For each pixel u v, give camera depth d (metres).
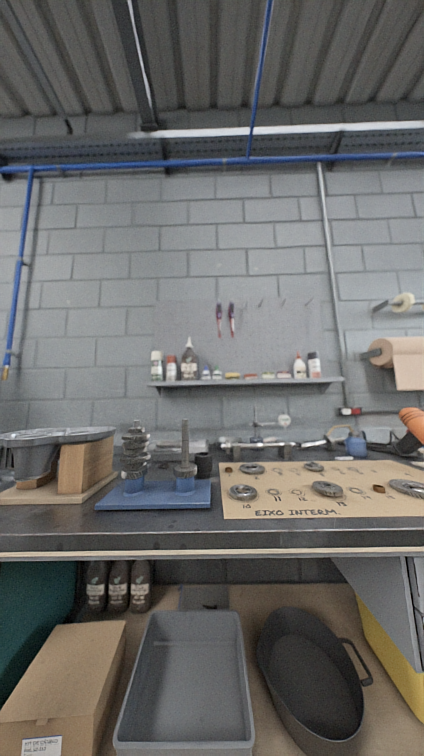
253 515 0.375
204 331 1.106
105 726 0.520
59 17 1.019
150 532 0.336
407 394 1.059
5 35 1.065
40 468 0.446
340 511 0.382
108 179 1.293
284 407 1.059
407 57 1.162
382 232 1.203
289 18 1.047
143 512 0.396
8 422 1.070
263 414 1.055
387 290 1.147
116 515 0.388
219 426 1.050
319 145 1.224
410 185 1.248
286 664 0.636
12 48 1.104
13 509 0.419
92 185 1.284
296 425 1.045
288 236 1.208
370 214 1.221
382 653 0.623
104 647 0.592
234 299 1.131
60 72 1.188
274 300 1.127
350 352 1.097
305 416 1.051
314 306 1.118
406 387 0.888
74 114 1.361
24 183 1.298
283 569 0.948
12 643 0.618
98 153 1.238
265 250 1.196
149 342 1.123
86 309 1.162
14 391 1.094
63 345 1.129
